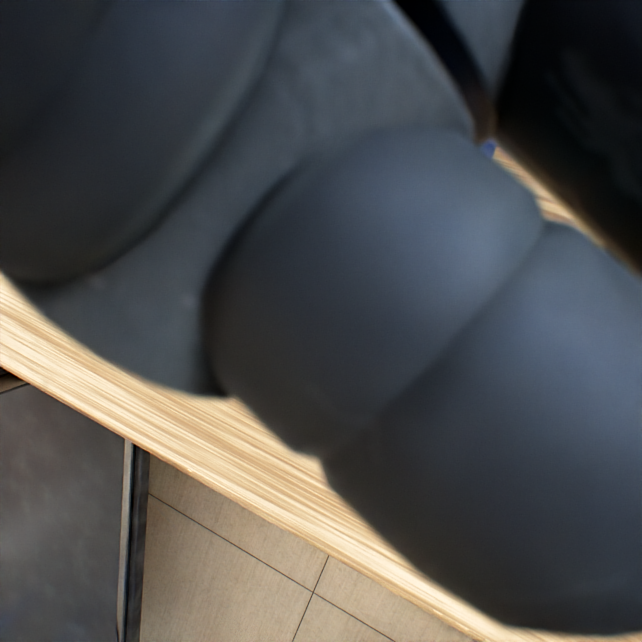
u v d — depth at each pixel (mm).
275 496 118
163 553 1189
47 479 866
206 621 1174
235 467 121
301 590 1073
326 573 1047
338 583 1040
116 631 863
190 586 1175
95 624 878
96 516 840
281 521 118
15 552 922
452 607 107
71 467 843
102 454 815
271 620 1111
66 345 133
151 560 1204
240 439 119
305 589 1070
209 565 1147
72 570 878
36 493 880
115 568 843
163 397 125
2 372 615
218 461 122
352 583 1029
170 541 1176
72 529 863
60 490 859
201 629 1183
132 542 837
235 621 1145
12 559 927
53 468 857
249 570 1112
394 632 1013
